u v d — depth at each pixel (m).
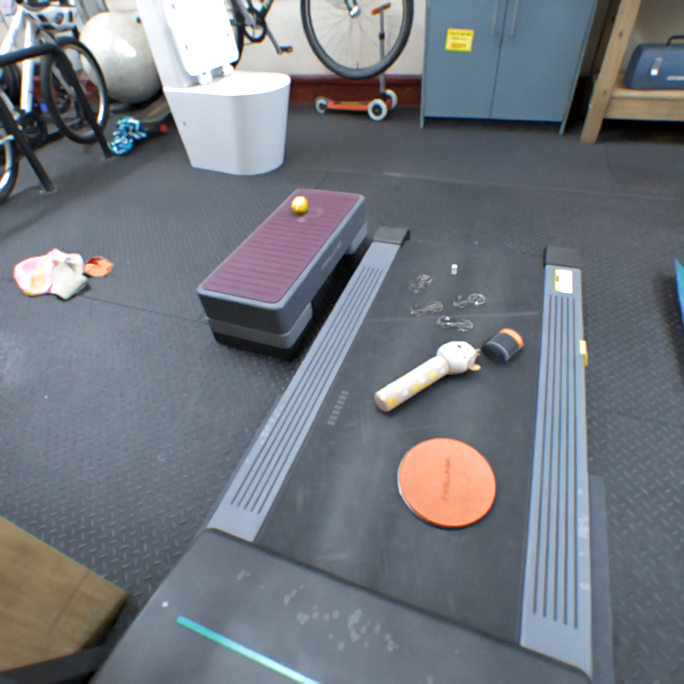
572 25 1.904
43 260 1.684
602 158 1.988
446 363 0.902
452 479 0.745
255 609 0.581
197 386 1.152
